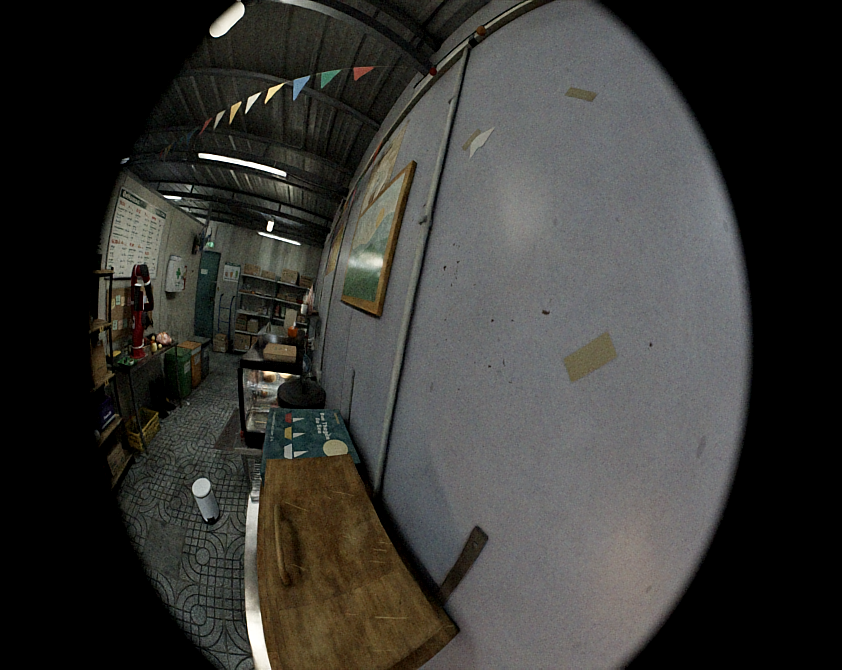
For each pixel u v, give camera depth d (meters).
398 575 0.149
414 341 0.310
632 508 0.055
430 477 0.244
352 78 0.623
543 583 0.091
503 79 0.167
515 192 0.172
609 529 0.065
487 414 0.186
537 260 0.152
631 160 0.058
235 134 0.701
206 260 2.393
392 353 0.369
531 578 0.102
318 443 0.408
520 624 0.086
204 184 1.162
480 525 0.166
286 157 1.289
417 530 0.250
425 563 0.223
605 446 0.088
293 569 0.109
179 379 1.118
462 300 0.232
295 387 0.661
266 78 0.387
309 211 2.531
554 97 0.107
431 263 0.293
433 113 0.355
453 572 0.173
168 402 0.880
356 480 0.275
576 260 0.120
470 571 0.159
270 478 0.198
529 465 0.139
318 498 0.213
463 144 0.249
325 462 0.285
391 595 0.124
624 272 0.084
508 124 0.172
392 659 0.060
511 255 0.177
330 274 1.504
